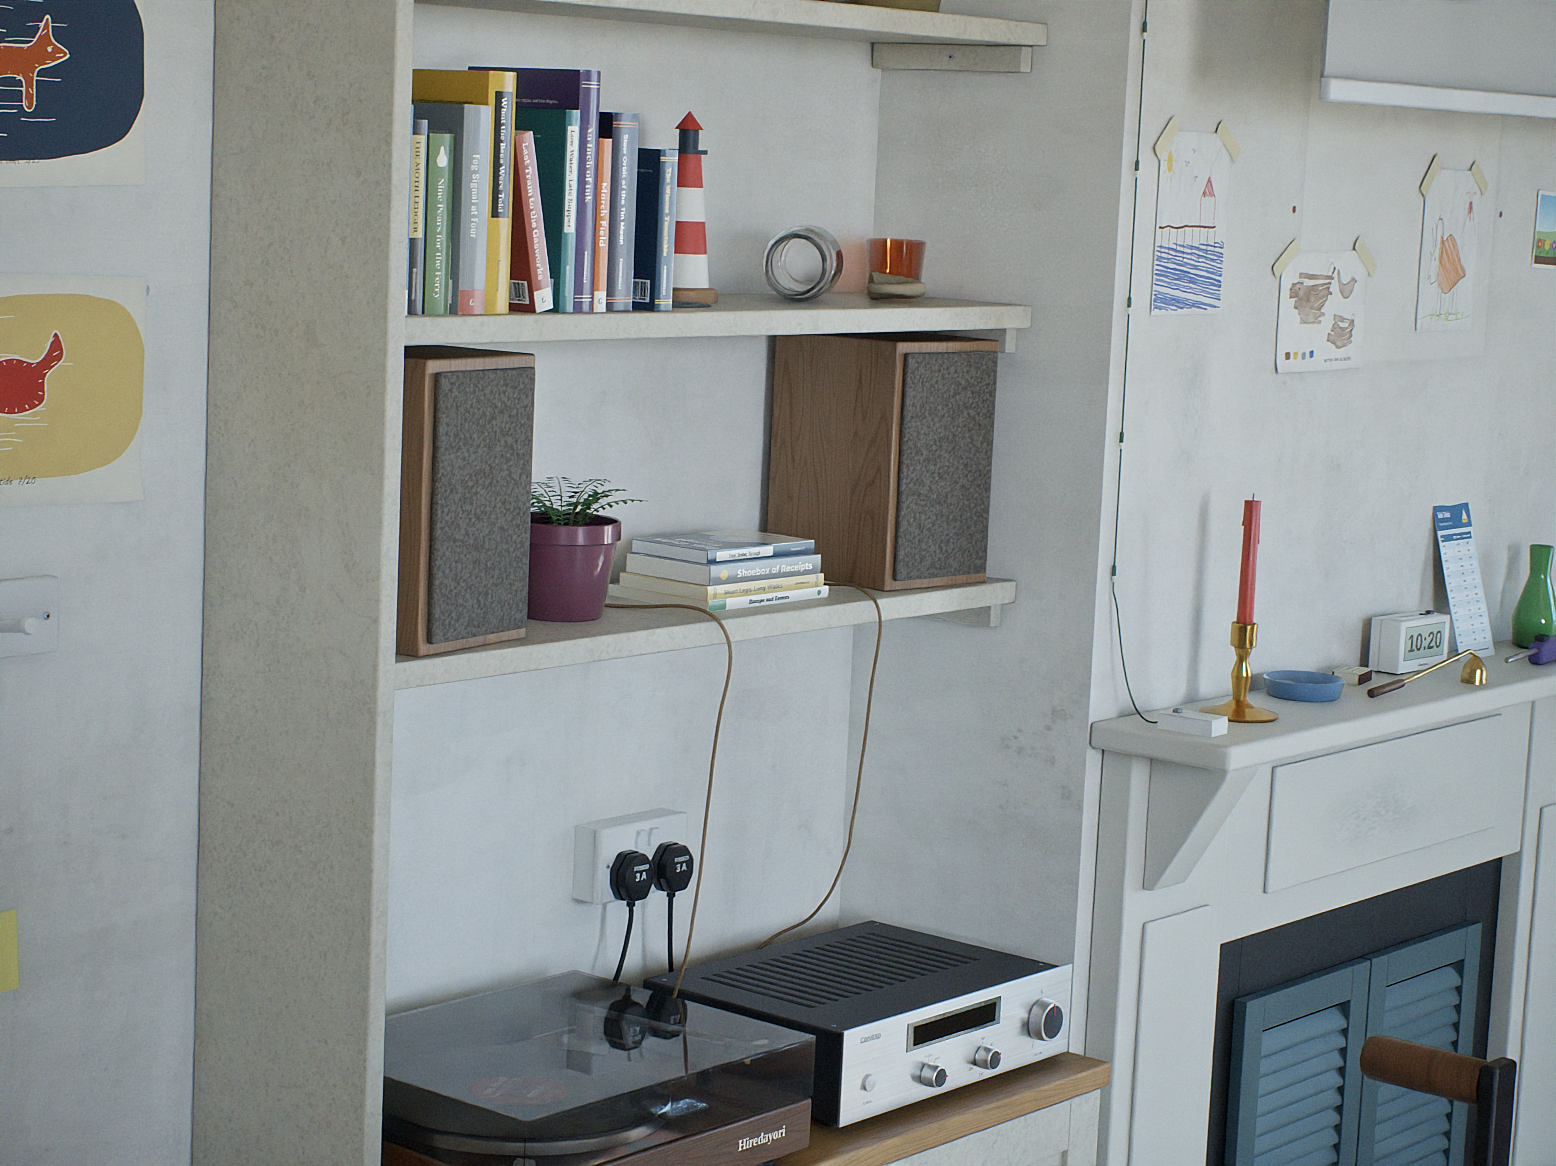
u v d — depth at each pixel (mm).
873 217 3774
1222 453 3783
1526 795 4438
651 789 3591
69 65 2847
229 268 2982
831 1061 3323
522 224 3015
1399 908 4247
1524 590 4343
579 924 3525
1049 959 3693
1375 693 3873
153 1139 3084
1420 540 4193
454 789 3346
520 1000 3466
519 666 3051
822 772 3831
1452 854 4290
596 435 3447
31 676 2902
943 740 3768
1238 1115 3944
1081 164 3578
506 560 3045
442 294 2945
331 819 2951
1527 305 4347
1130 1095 3717
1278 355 3850
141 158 2922
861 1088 3337
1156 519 3689
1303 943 4056
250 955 3041
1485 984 4476
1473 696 3952
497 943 3426
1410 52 3543
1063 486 3628
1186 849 3654
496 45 3258
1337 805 4012
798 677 3772
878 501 3532
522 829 3435
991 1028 3512
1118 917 3662
